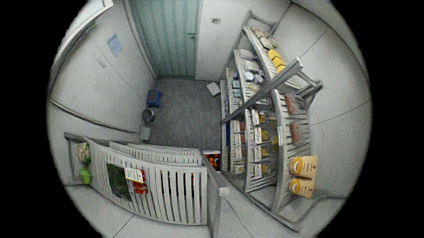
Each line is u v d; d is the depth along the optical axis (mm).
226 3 591
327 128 321
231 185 977
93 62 336
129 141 1152
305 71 534
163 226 233
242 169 1111
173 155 772
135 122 1373
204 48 1324
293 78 641
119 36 558
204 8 673
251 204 507
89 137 374
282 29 653
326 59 256
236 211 451
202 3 601
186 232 227
